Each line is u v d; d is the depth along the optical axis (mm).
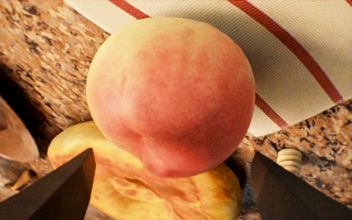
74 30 192
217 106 117
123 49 122
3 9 193
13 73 259
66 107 276
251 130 219
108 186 340
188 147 120
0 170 635
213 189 244
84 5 171
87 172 101
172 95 113
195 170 133
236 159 258
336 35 137
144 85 114
